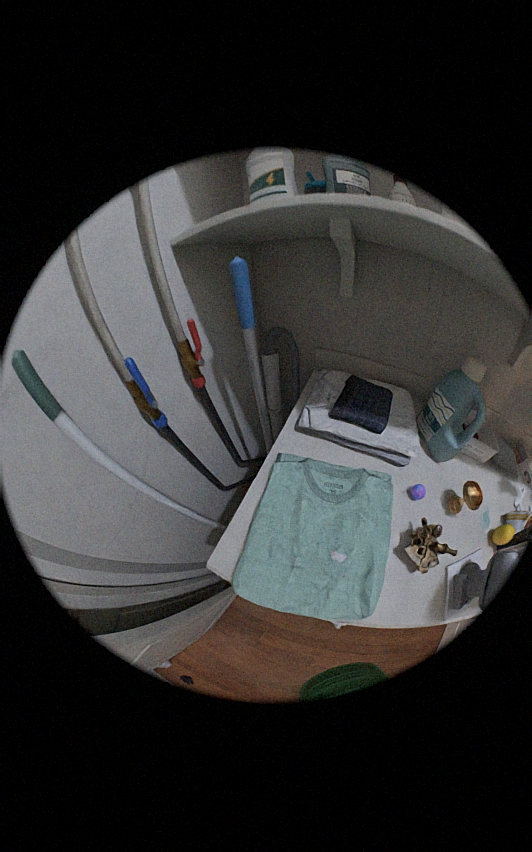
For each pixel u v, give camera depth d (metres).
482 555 0.137
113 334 0.183
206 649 0.434
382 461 0.362
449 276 0.182
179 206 0.123
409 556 0.197
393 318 0.366
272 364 0.569
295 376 0.607
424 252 0.159
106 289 0.132
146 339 0.246
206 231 0.160
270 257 0.369
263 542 0.261
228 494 0.752
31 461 0.082
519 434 0.239
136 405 0.246
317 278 0.378
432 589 0.149
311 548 0.254
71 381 0.140
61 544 0.108
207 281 0.306
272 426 0.842
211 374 0.450
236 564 0.253
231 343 0.480
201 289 0.304
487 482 0.250
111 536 0.233
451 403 0.266
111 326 0.173
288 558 0.245
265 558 0.243
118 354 0.182
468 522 0.211
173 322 0.254
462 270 0.131
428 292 0.254
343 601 0.177
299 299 0.452
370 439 0.354
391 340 0.417
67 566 0.086
